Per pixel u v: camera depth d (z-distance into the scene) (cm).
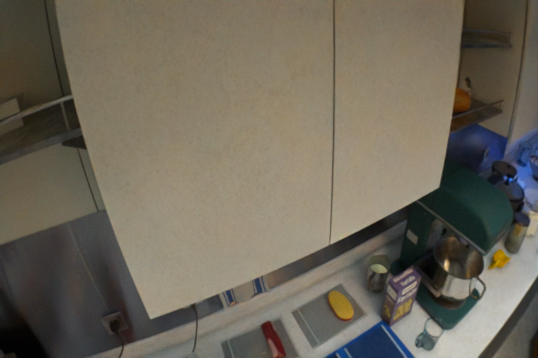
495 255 120.6
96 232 75.4
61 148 63.7
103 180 40.7
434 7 57.5
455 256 112.0
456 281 93.6
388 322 103.6
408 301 101.7
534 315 176.1
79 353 86.3
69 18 30.7
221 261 56.7
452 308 101.3
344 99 55.6
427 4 56.3
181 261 52.5
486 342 89.3
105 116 37.7
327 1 46.4
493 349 126.4
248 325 111.2
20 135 41.9
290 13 44.5
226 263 57.4
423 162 75.7
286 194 57.7
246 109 47.5
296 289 121.8
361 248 132.2
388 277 124.7
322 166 59.2
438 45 62.4
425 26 58.3
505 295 104.1
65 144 42.8
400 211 138.4
